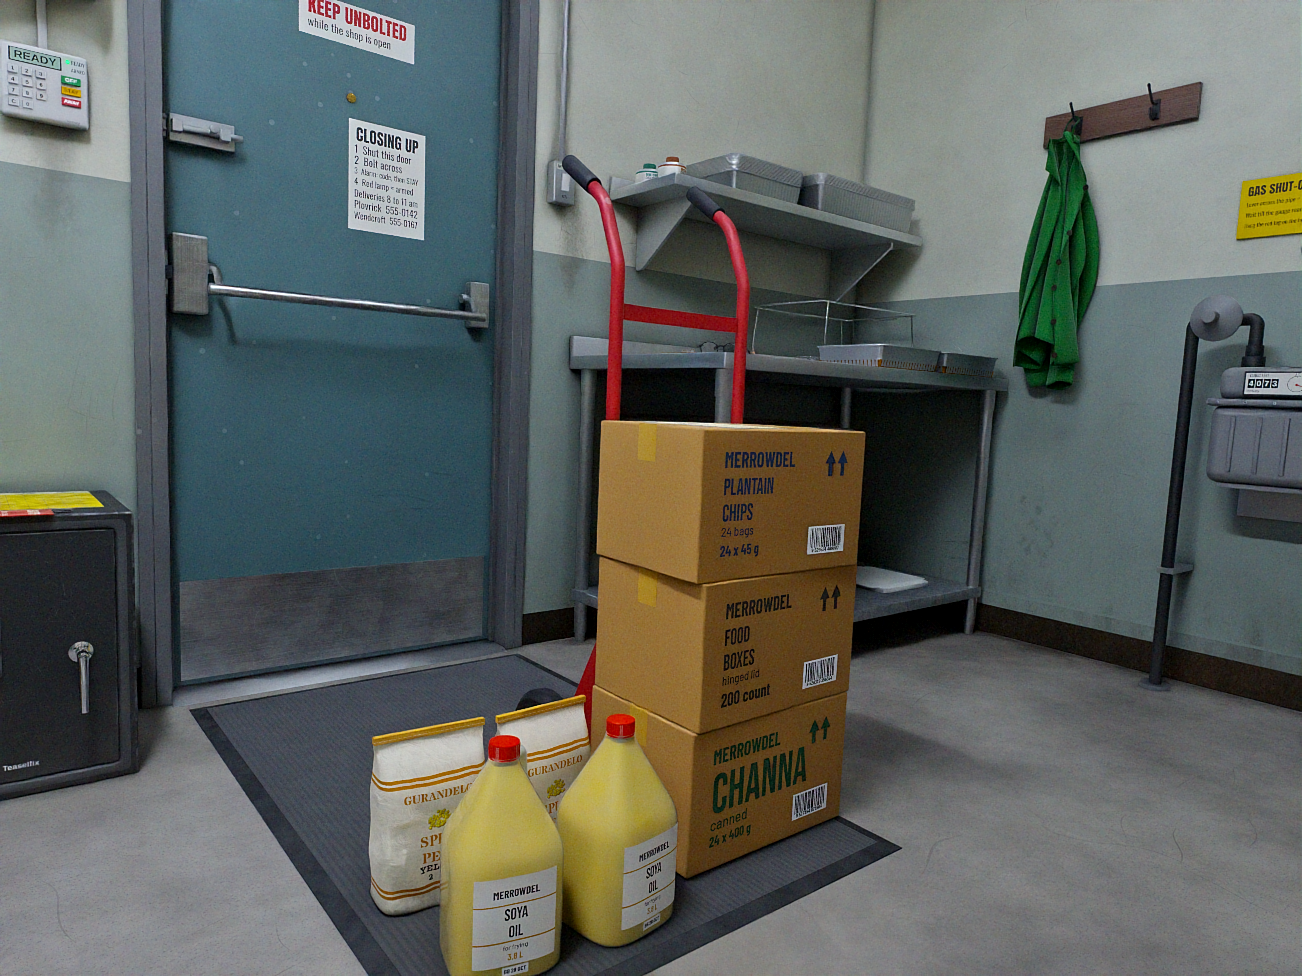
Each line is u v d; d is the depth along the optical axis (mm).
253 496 2186
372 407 2353
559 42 2512
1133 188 2645
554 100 2523
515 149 2456
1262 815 1715
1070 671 2640
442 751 1286
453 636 2583
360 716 2005
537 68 2466
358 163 2258
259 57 2085
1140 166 2627
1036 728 2142
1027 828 1618
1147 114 2588
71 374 1860
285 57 2121
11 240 1771
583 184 1560
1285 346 2355
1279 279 2361
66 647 1587
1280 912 1374
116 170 1871
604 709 1528
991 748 2000
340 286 2264
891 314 3345
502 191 2504
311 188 2192
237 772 1699
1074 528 2820
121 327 1908
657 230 2676
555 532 2690
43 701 1574
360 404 2331
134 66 1862
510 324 2511
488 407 2574
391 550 2432
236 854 1409
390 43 2276
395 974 1126
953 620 3178
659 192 2543
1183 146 2534
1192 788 1828
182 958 1150
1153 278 2609
